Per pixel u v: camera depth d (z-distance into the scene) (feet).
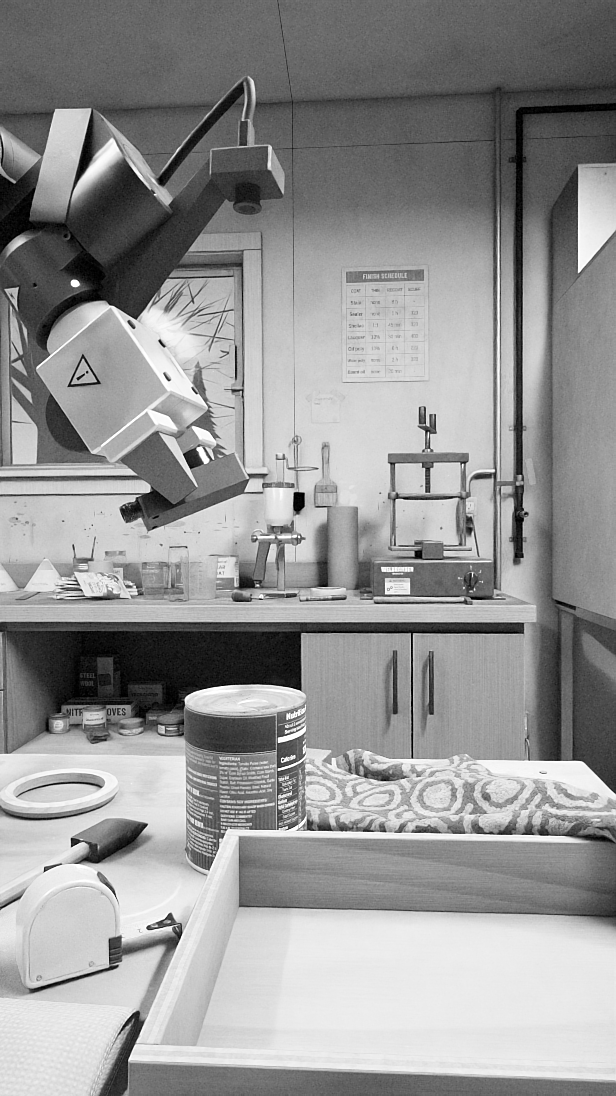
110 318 1.365
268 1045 1.066
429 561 6.788
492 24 7.166
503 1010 1.141
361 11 6.975
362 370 8.442
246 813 1.611
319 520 8.522
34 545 8.747
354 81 8.057
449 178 8.341
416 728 6.435
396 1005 1.155
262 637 8.502
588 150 8.236
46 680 7.585
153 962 1.308
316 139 8.428
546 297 8.301
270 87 8.156
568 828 1.445
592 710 8.368
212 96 8.317
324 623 6.530
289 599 6.982
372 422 8.458
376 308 8.417
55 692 7.812
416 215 8.374
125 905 1.510
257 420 8.500
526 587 8.386
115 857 1.734
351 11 6.974
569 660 8.205
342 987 1.201
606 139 8.221
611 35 7.336
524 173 8.287
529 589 8.384
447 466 8.413
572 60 7.722
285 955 1.293
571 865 1.419
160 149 8.547
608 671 8.347
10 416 9.169
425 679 6.421
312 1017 1.127
